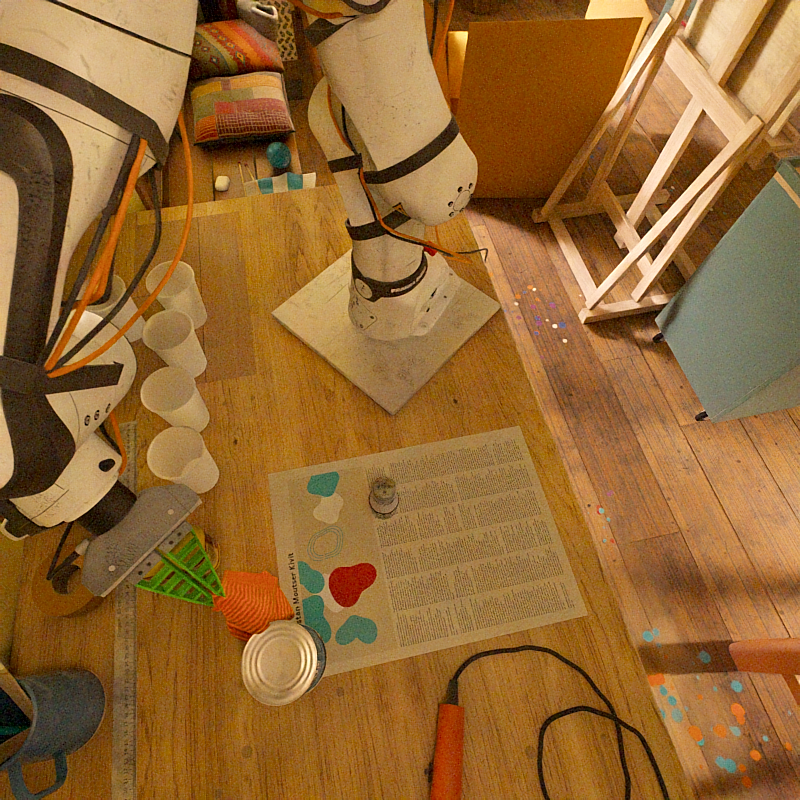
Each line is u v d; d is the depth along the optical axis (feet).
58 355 0.991
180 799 1.969
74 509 1.455
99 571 1.595
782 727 4.444
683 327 5.679
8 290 0.927
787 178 4.149
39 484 1.117
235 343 2.956
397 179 1.844
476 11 9.824
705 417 5.700
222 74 6.317
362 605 2.297
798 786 4.249
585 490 5.442
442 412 2.753
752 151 4.459
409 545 2.422
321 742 2.056
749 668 4.493
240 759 2.029
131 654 2.200
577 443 5.696
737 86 4.678
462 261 2.938
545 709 2.111
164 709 2.109
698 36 5.002
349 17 1.405
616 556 5.121
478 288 3.152
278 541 2.429
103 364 1.242
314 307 3.025
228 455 2.634
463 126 6.467
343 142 1.959
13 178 0.863
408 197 1.875
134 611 2.280
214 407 2.764
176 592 1.771
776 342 4.543
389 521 2.475
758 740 4.399
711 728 4.437
